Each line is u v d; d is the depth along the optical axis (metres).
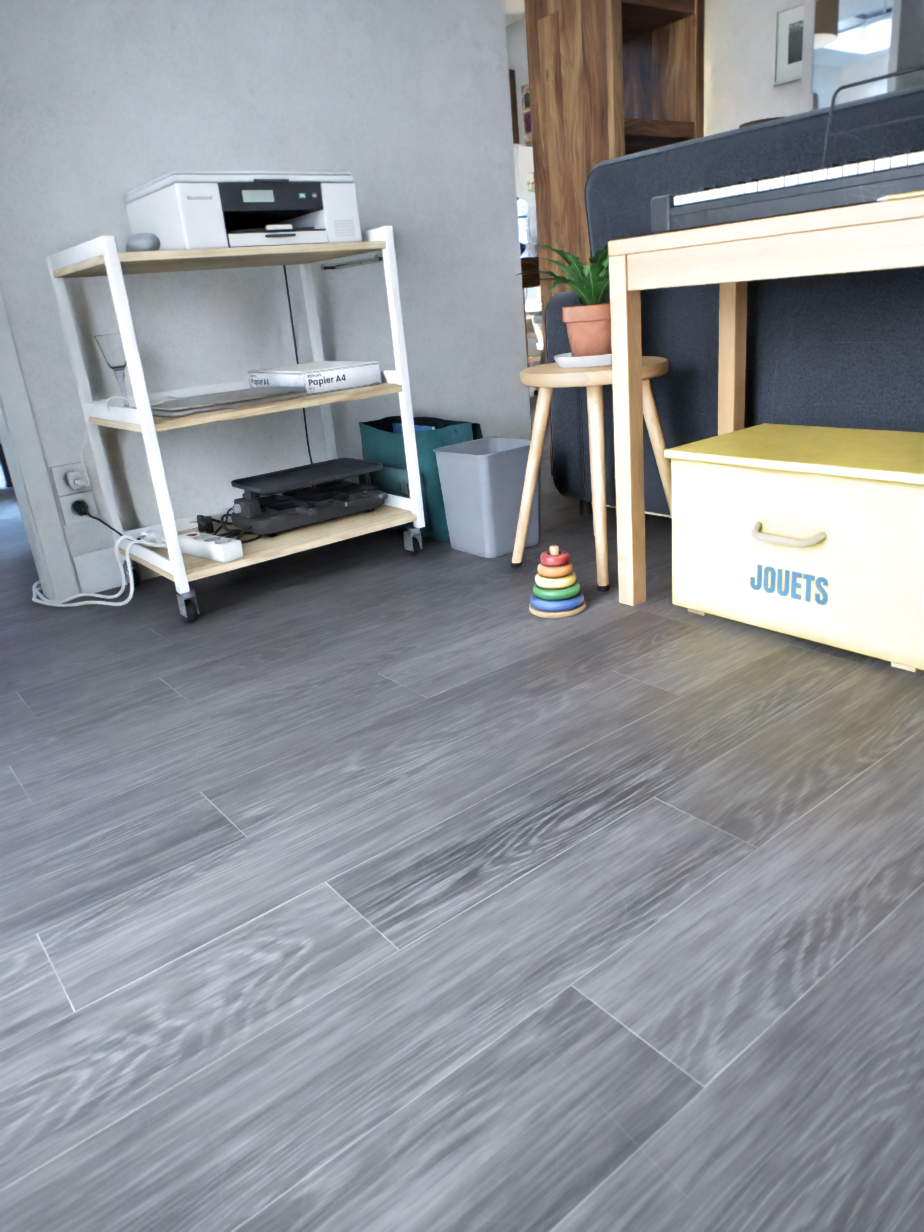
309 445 2.449
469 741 1.267
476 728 1.303
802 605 1.460
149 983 0.858
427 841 1.042
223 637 1.774
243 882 0.998
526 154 6.324
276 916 0.937
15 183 1.876
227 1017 0.807
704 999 0.777
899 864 0.926
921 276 1.528
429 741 1.277
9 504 3.429
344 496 2.189
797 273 1.274
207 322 2.196
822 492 1.372
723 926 0.862
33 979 0.878
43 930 0.950
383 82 2.346
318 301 2.370
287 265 2.293
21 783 1.268
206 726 1.391
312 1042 0.771
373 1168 0.653
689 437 2.019
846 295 1.640
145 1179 0.661
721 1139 0.650
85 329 2.025
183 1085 0.740
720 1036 0.738
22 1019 0.828
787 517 1.435
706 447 1.563
